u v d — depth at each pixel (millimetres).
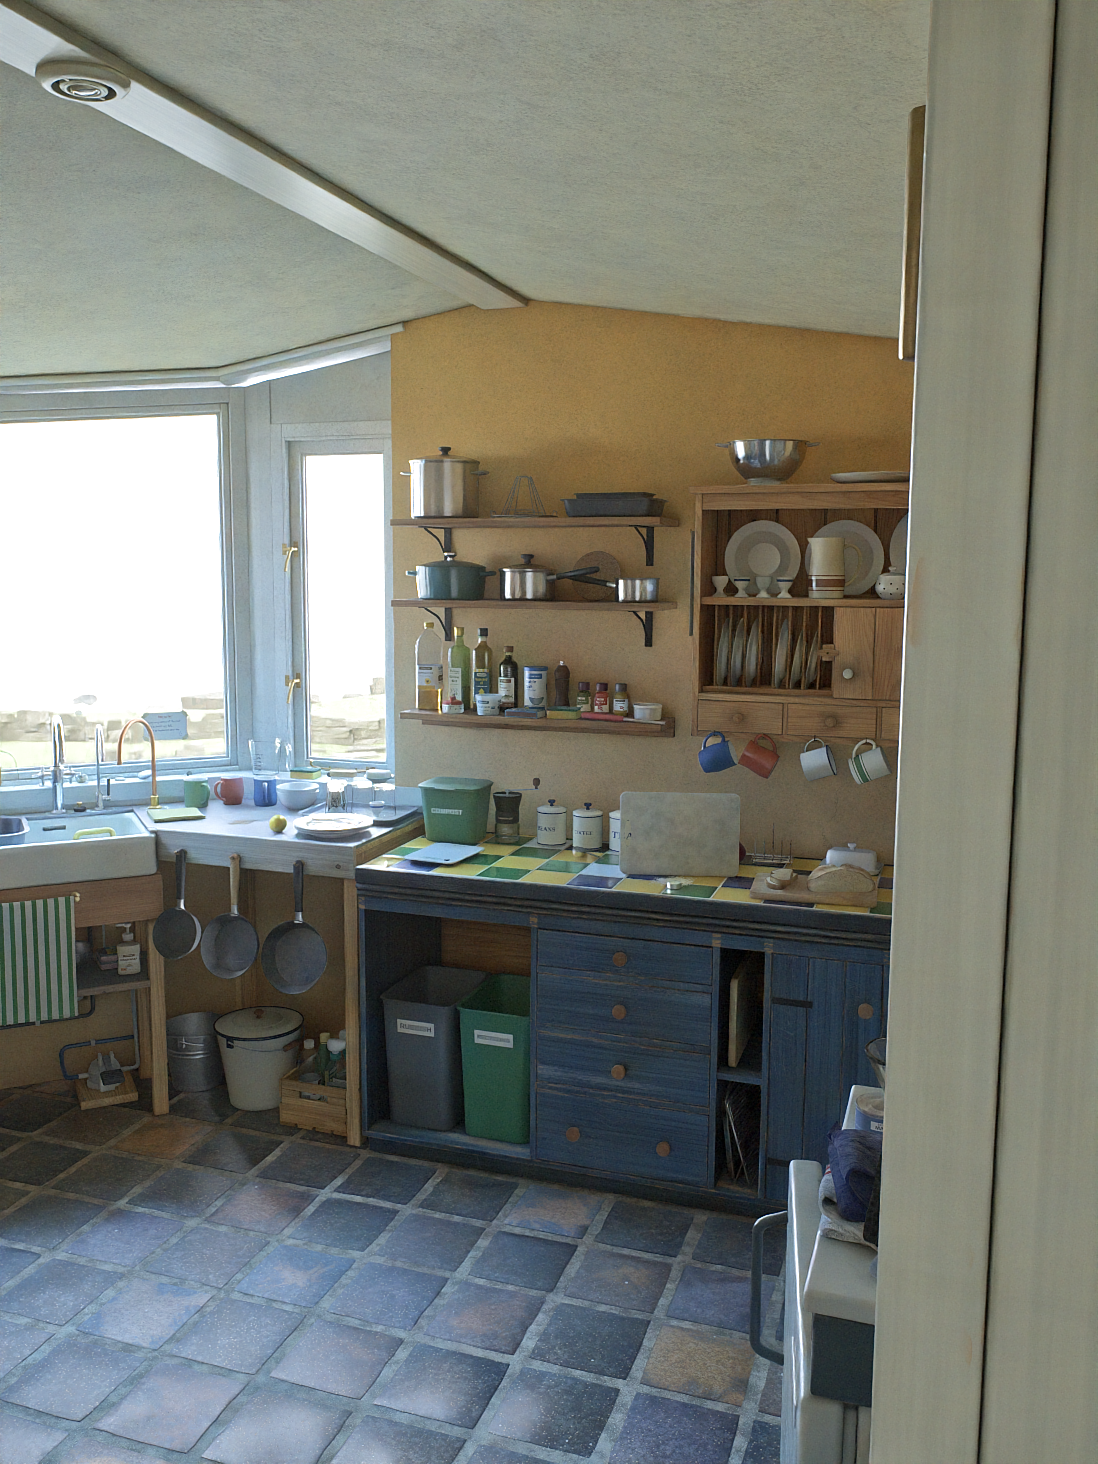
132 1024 4391
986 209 233
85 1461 2481
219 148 2403
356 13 1660
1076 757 239
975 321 236
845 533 3599
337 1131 3897
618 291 3472
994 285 234
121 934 4339
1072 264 229
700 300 3410
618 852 3822
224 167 2518
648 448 3804
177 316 3592
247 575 4455
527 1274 3140
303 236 3073
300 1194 3531
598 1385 2717
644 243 2799
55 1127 3941
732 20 1488
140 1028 4286
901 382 3542
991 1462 260
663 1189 3490
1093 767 238
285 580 4411
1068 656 237
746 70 1643
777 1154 3326
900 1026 256
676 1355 2822
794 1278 1493
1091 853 240
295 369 4288
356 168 2523
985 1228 255
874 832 3714
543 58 1719
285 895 4423
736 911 3265
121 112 2212
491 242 3064
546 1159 3555
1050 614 237
